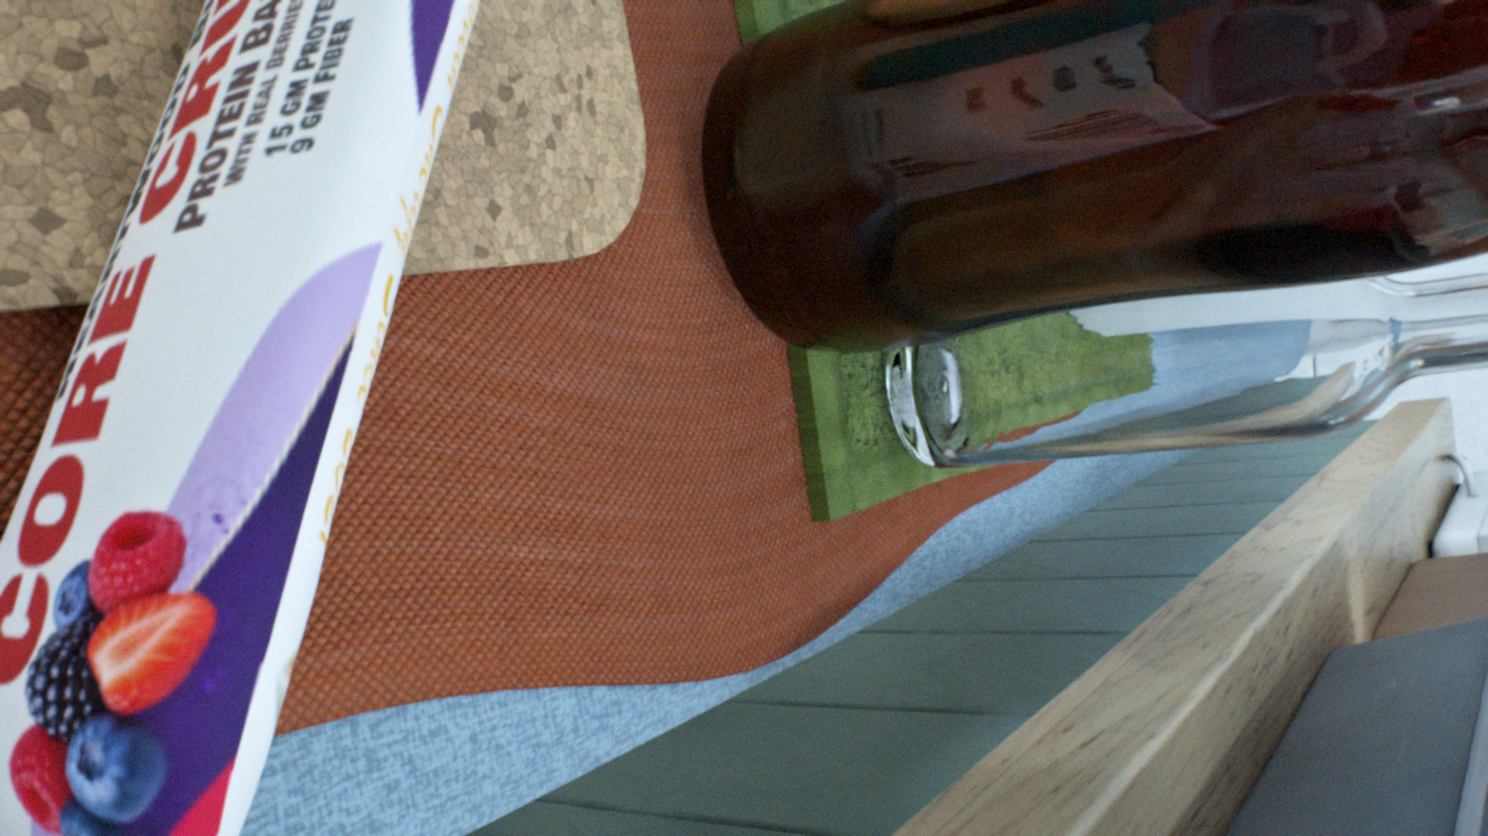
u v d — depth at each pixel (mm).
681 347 202
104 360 105
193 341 97
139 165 126
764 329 223
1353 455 726
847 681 433
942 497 275
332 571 143
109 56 124
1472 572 635
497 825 335
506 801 166
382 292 100
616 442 187
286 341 93
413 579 153
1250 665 371
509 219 169
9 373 116
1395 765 336
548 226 175
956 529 281
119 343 104
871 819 301
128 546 91
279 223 98
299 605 92
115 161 123
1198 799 316
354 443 148
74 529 98
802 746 367
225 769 85
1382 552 608
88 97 122
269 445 91
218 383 94
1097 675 355
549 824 330
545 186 175
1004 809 265
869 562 246
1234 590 433
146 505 92
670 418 198
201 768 84
